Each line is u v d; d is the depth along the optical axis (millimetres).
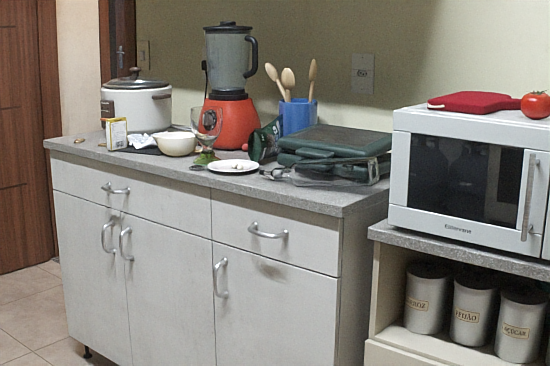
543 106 1175
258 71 2099
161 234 1776
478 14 1582
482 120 1183
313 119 1867
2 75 2877
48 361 2263
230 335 1671
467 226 1240
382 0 1754
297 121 1848
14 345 2366
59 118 3217
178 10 2289
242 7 2090
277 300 1533
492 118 1199
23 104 2991
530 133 1121
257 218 1522
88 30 3450
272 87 2074
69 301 2211
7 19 2842
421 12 1685
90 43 3476
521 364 1312
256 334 1605
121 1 4615
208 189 1613
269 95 2089
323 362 1475
